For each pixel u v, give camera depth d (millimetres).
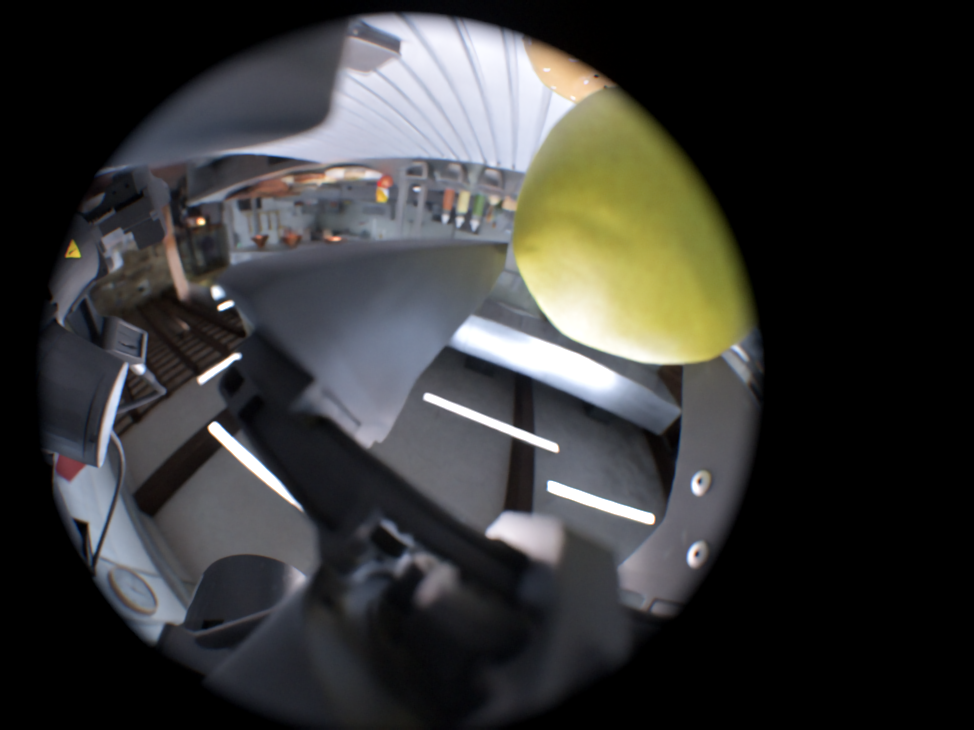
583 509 1656
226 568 61
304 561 1245
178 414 1953
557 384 2327
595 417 2678
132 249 3119
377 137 333
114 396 59
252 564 68
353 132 298
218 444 1751
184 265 3747
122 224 50
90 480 537
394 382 57
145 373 120
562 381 2275
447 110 186
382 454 2035
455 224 2594
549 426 2517
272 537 1325
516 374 3198
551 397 2978
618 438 2422
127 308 3677
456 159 455
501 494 1808
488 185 490
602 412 2578
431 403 2242
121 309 3490
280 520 1438
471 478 1923
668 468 1739
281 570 74
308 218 3201
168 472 1258
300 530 1413
